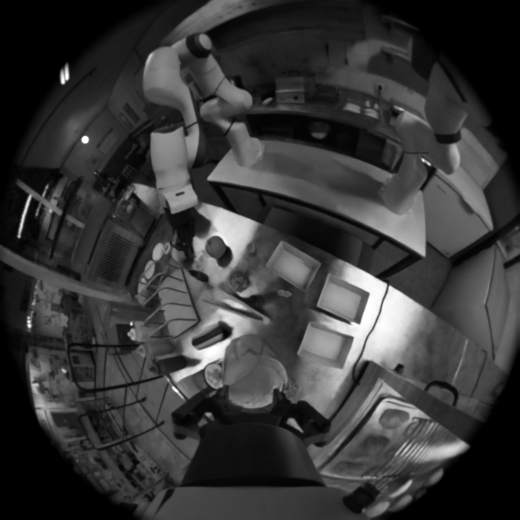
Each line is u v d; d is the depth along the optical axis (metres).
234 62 0.844
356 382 0.330
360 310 0.399
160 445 1.077
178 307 0.562
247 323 0.496
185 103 0.243
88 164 2.117
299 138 1.269
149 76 0.130
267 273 0.528
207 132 1.532
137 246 0.744
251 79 1.057
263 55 0.705
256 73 0.959
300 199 0.611
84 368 1.577
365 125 0.660
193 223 0.439
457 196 0.440
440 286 0.912
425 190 0.703
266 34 0.423
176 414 0.075
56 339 1.027
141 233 0.797
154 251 0.712
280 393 0.153
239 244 0.588
